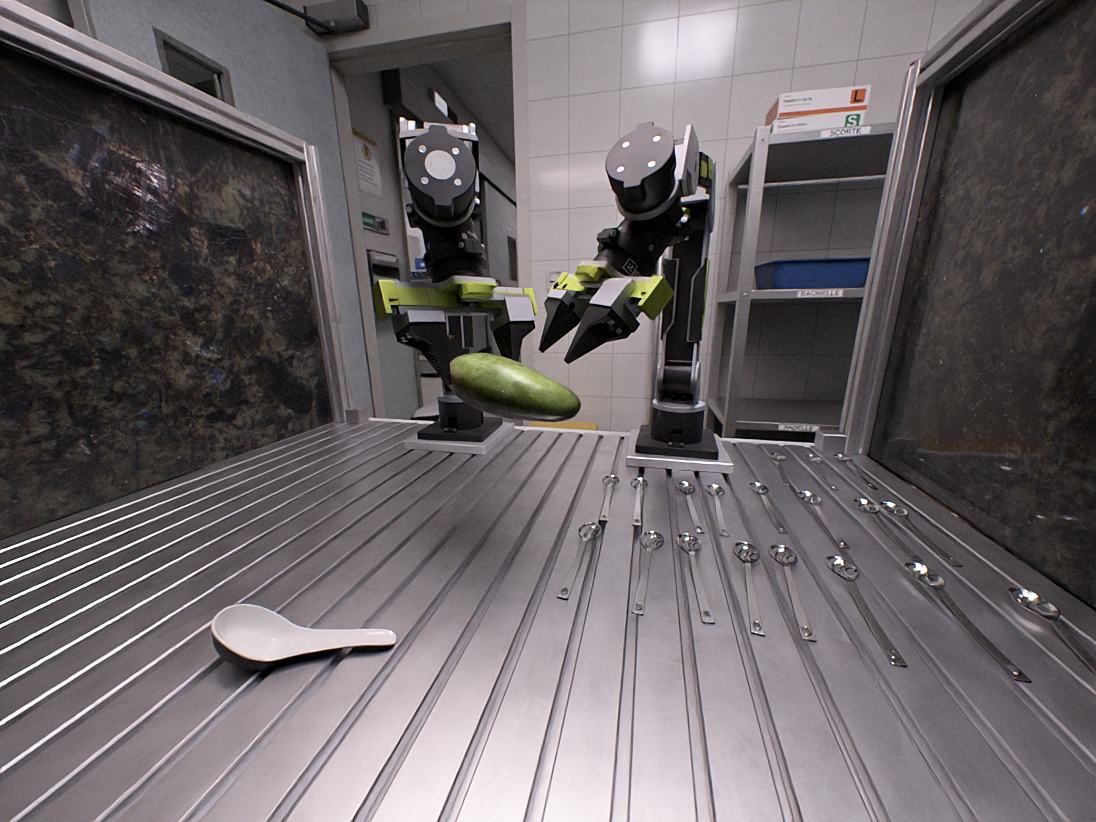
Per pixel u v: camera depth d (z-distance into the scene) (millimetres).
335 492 630
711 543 478
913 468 629
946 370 570
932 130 619
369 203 2315
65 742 263
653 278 363
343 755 253
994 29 482
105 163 585
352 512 564
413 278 5926
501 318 462
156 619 369
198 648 336
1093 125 393
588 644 335
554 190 1676
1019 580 407
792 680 301
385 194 2455
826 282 1255
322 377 996
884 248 671
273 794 233
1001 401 479
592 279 412
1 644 343
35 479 534
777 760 259
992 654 319
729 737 261
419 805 227
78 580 425
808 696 288
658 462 704
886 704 282
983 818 218
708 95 1484
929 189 626
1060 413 410
